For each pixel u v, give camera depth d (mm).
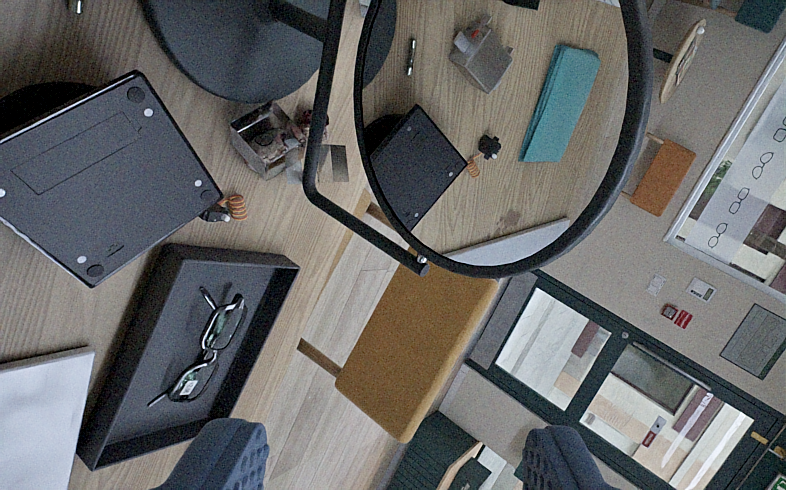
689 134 3283
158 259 376
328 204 344
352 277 1991
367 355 1010
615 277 3525
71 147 255
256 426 92
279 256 480
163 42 295
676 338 3366
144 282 379
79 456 403
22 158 240
